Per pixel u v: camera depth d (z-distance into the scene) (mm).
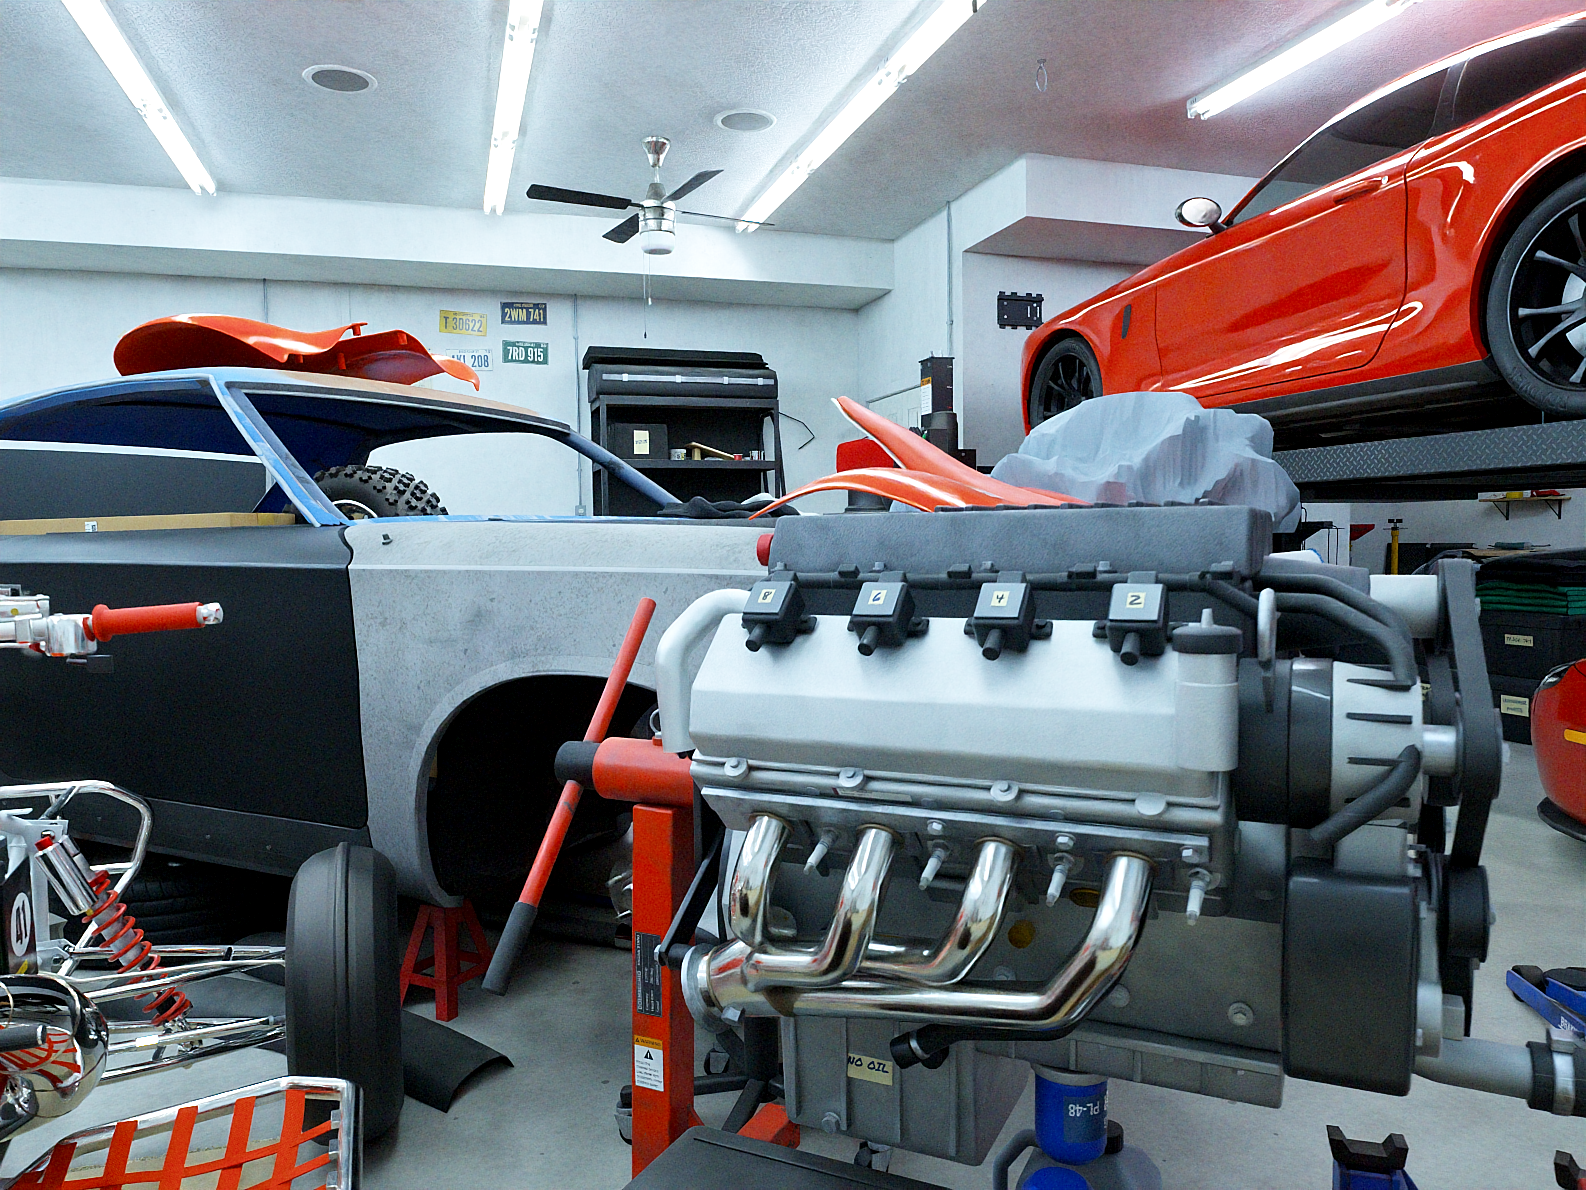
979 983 973
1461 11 4231
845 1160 1882
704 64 4656
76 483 6543
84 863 1740
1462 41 4494
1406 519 9678
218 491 6786
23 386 6549
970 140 5601
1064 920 1065
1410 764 813
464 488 7365
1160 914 1024
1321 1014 843
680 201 6553
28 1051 1231
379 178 6042
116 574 2463
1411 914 812
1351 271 3827
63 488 6520
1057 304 6730
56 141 5378
